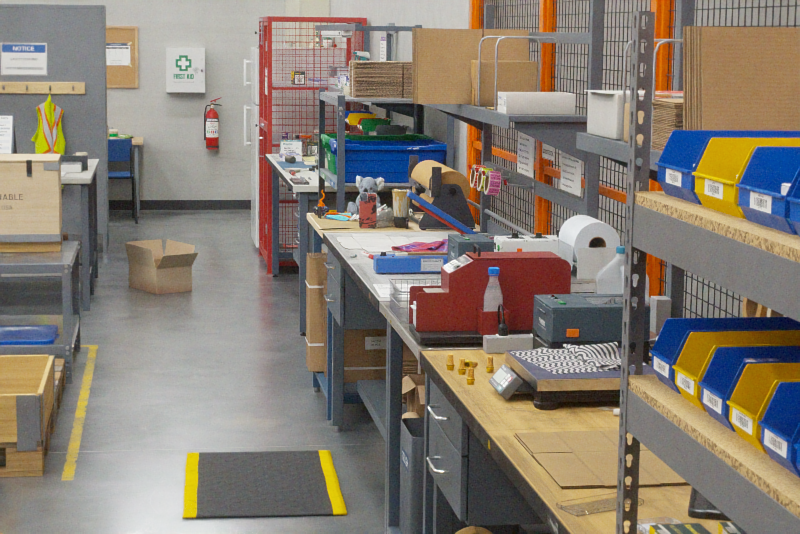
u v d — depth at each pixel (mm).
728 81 2933
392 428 5337
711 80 2928
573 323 4213
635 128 2542
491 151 7154
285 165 10673
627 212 2587
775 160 2195
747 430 2169
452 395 4014
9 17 12555
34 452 6423
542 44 6515
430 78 6146
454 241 5576
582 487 3159
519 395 3971
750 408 2240
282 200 11824
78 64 12686
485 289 4653
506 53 6191
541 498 3093
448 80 6157
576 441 3499
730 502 2138
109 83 15763
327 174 8826
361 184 7805
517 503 4022
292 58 12849
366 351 7346
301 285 9431
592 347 4053
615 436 3547
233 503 6067
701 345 2472
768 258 1997
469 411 3799
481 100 6006
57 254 8350
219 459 6687
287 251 11985
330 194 9386
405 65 8354
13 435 6395
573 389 3815
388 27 9278
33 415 6394
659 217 2430
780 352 2365
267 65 11651
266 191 12100
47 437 6750
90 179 10062
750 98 2940
